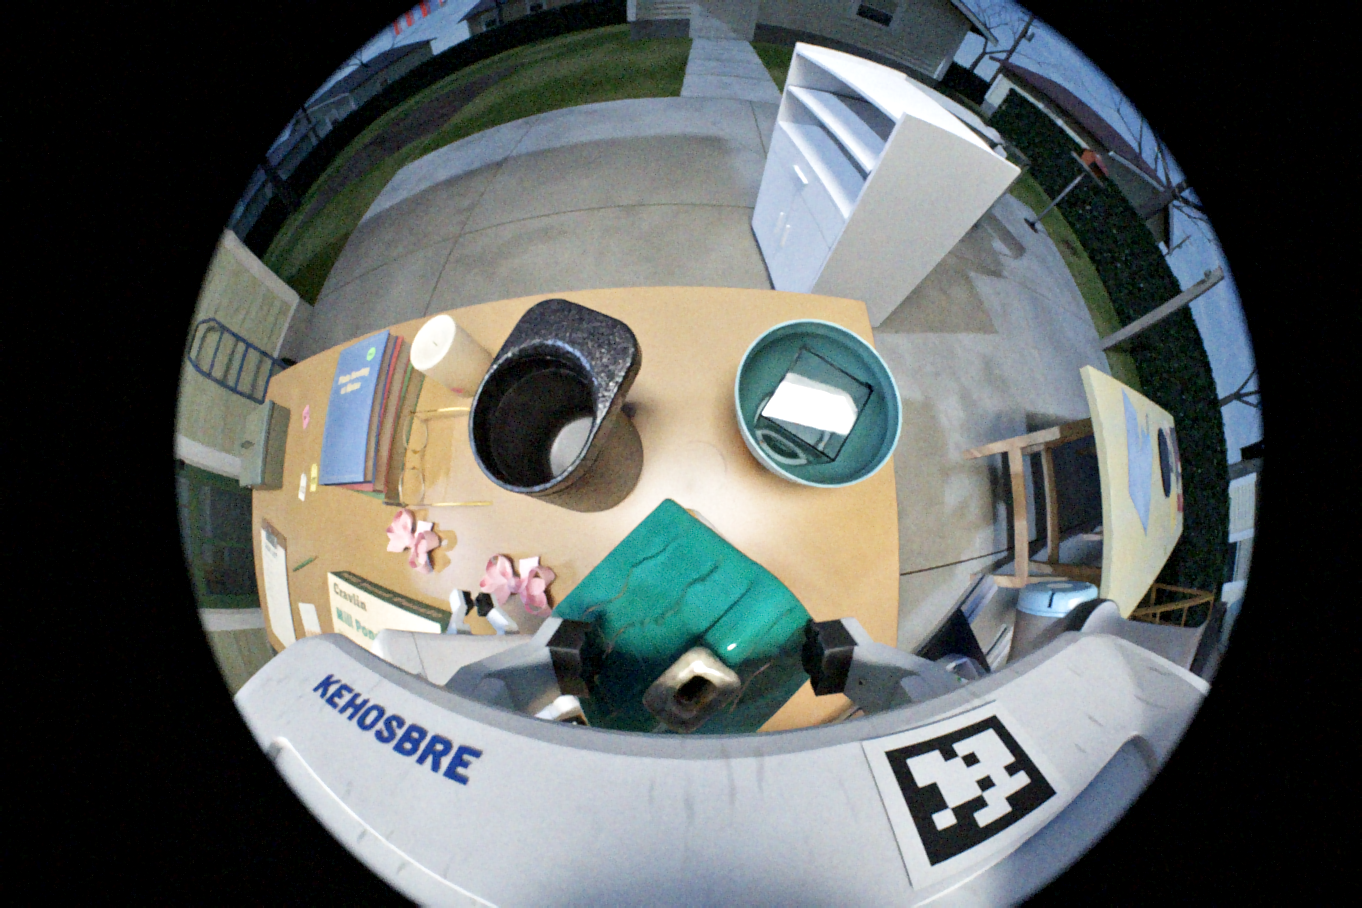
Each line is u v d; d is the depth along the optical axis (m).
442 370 0.281
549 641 0.072
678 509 0.124
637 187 1.356
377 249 1.184
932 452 1.215
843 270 0.842
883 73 0.470
